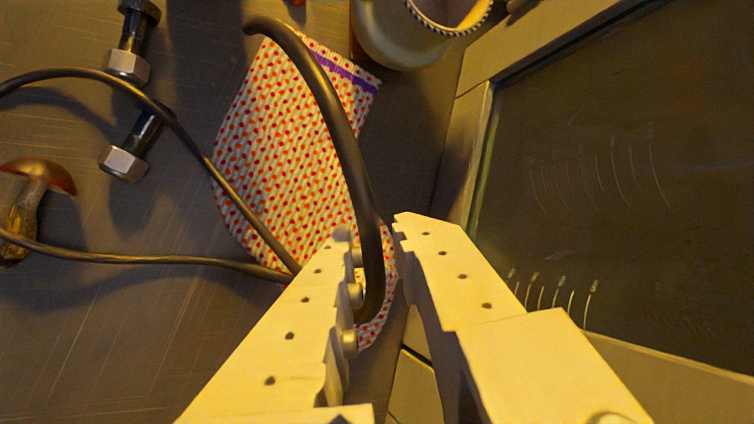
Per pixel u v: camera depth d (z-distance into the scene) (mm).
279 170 288
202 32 276
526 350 54
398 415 296
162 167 264
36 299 236
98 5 253
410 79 336
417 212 334
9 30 236
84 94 249
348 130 93
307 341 72
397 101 330
